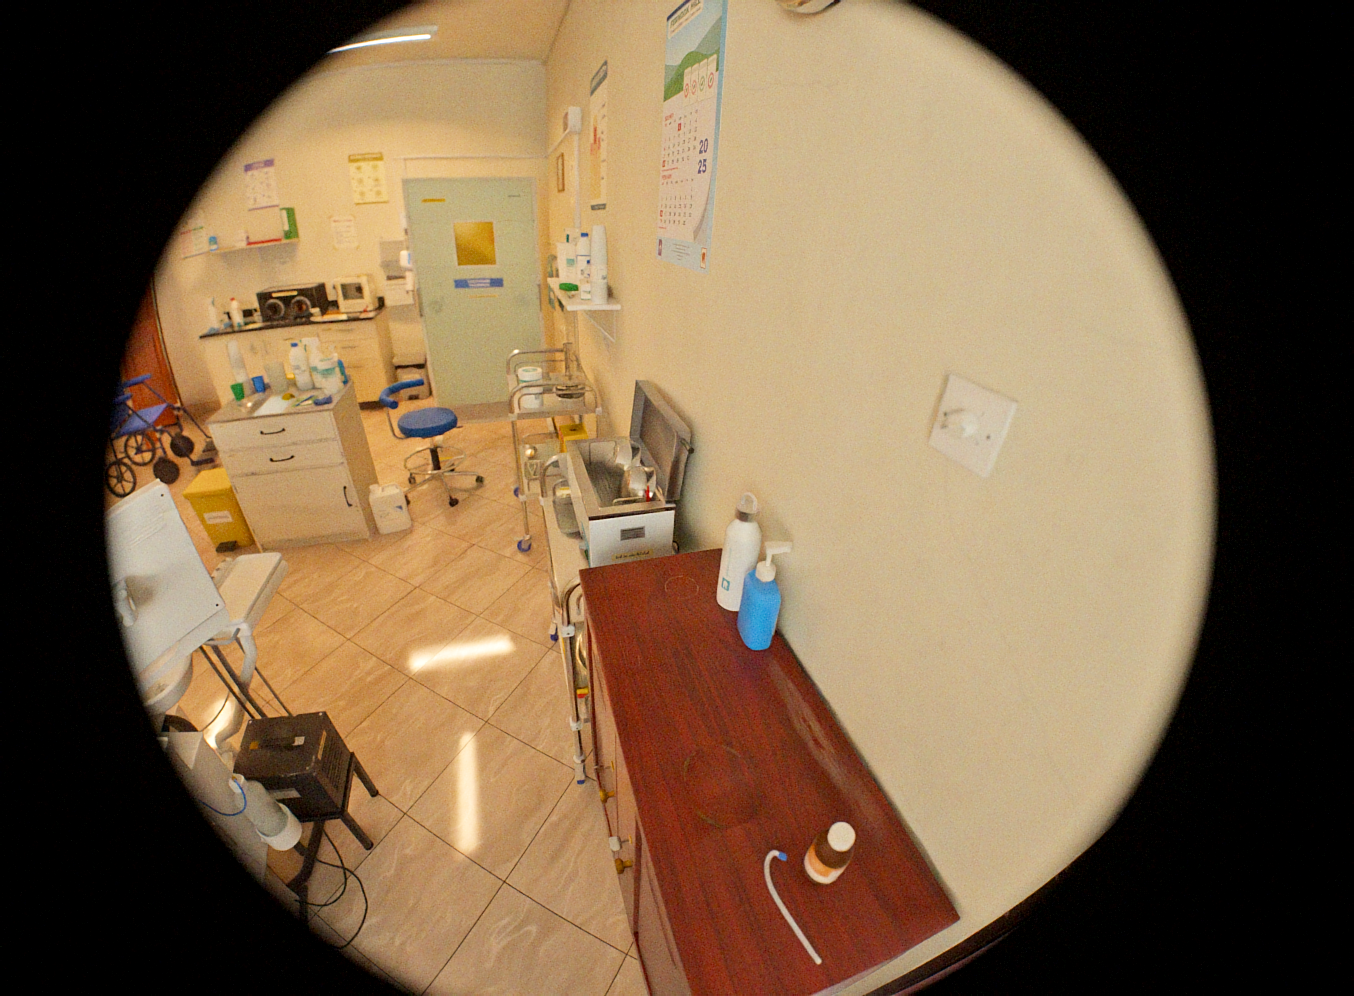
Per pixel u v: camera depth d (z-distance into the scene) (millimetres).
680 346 1332
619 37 1531
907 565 607
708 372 1164
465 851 1344
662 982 731
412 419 2820
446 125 3689
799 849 598
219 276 3679
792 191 738
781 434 872
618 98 1637
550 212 4171
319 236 3819
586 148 2304
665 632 926
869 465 657
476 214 3024
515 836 1398
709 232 1055
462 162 3877
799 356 788
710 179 1011
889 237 561
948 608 547
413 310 4382
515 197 3040
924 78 456
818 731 754
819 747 730
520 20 2683
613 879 1311
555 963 1108
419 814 1425
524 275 3312
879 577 662
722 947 497
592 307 1929
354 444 2519
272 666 1850
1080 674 393
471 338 3424
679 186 1184
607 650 882
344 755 1287
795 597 890
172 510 747
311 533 2500
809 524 818
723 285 1027
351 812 1399
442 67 3439
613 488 1575
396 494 2623
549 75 3453
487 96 3662
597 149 2056
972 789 522
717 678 839
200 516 2326
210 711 1620
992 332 450
